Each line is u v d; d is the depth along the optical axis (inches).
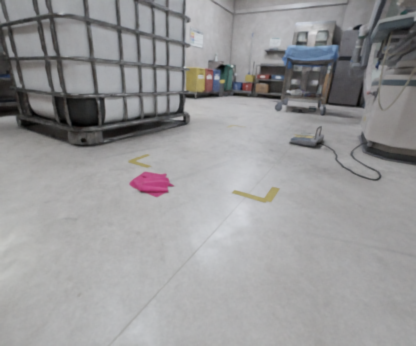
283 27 242.73
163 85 76.61
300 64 180.50
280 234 27.99
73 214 29.90
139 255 23.62
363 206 35.41
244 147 64.17
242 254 24.47
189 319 17.48
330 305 19.09
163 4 68.53
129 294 19.26
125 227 27.90
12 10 57.43
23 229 26.51
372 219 31.99
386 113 56.98
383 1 128.49
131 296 19.10
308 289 20.53
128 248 24.50
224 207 33.45
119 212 30.91
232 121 104.00
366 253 25.32
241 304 18.87
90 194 35.14
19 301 18.14
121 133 73.17
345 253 25.20
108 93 58.94
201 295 19.52
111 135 70.20
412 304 19.47
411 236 28.61
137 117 74.85
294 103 218.95
